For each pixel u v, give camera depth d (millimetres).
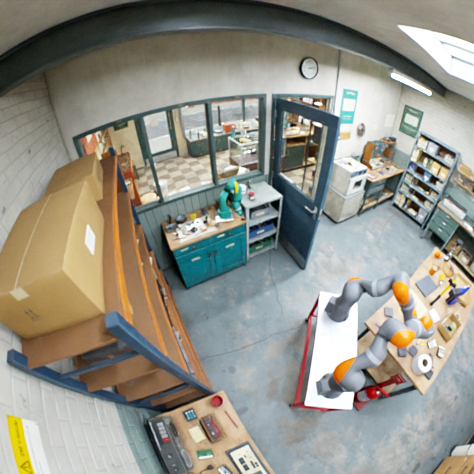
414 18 392
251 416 1719
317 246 3337
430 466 830
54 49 450
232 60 1657
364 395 1545
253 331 2410
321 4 617
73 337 471
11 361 313
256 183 2842
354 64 2176
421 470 846
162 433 881
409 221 3777
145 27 620
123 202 1586
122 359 591
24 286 340
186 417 1107
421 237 3399
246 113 9993
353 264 3054
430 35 654
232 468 855
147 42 1201
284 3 687
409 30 608
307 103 5438
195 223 2445
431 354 1265
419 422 1324
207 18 708
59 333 472
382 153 3528
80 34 476
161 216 2496
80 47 526
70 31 433
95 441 504
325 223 3726
